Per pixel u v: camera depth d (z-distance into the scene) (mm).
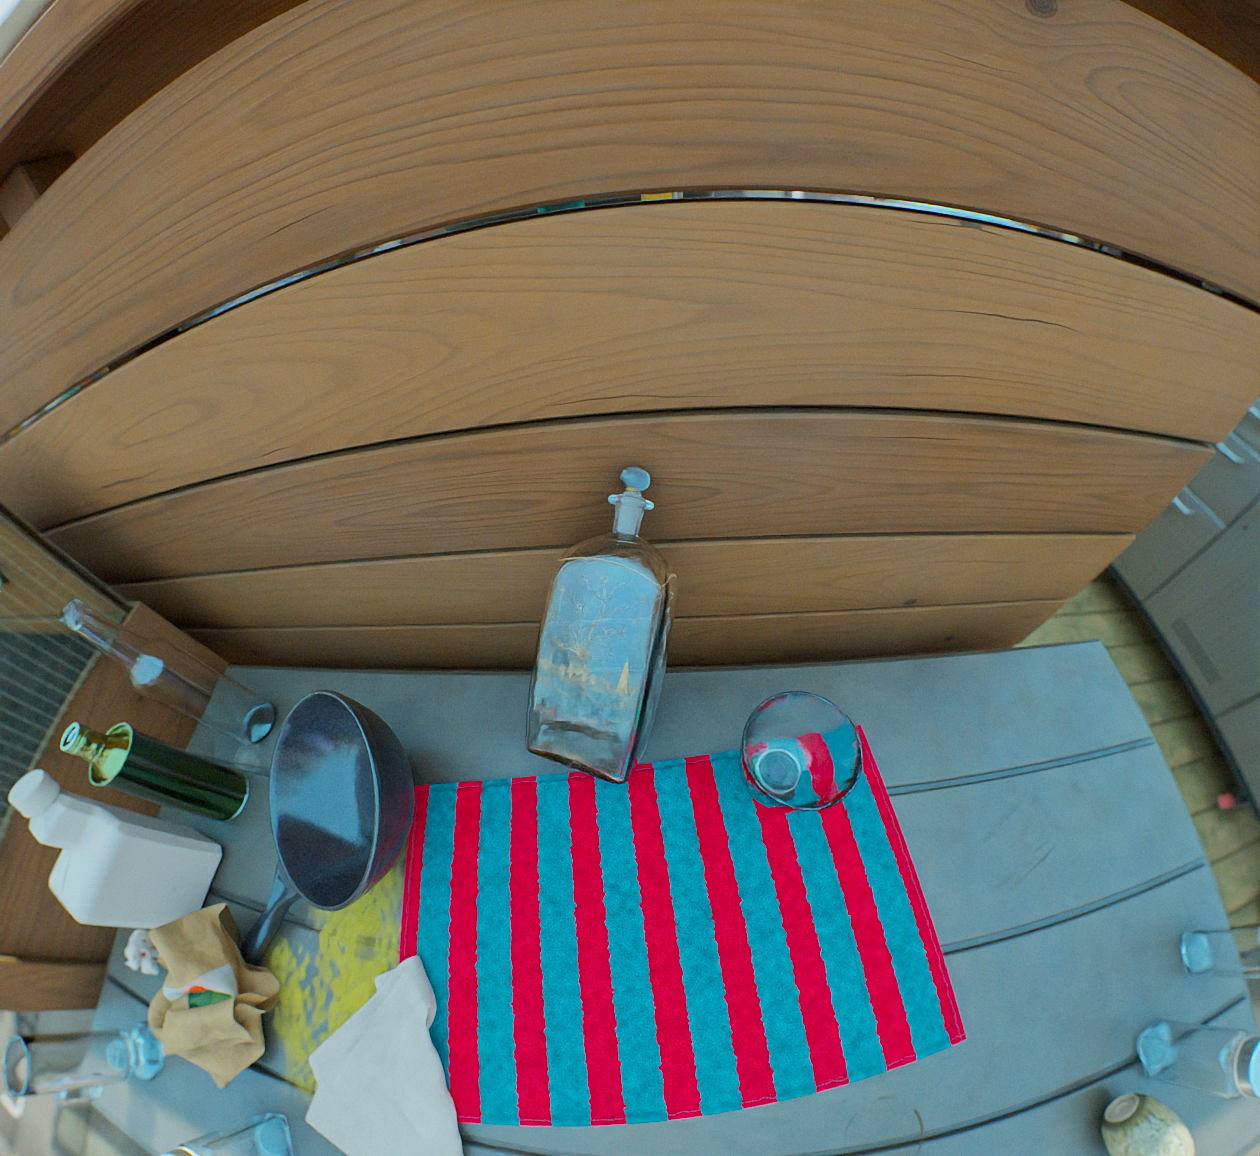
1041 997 207
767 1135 189
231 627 596
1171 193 116
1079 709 355
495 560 438
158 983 244
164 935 222
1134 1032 160
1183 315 170
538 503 372
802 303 227
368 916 309
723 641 571
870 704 401
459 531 402
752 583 463
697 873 320
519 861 336
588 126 155
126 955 255
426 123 148
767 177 172
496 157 166
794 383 272
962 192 159
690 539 418
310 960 281
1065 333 209
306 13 93
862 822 327
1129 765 304
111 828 232
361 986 270
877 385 267
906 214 177
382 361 259
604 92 142
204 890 306
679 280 221
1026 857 281
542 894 318
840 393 275
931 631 547
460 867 335
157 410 265
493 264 213
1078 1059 166
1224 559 633
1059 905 248
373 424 301
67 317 181
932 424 286
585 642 322
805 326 239
